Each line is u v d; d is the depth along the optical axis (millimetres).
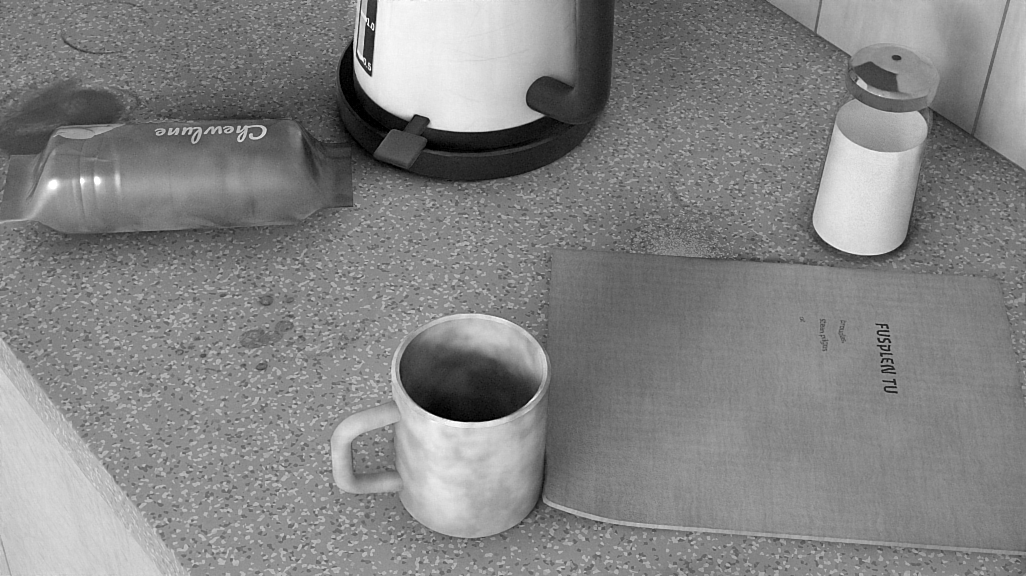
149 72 1213
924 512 937
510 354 920
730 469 956
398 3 1081
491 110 1112
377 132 1135
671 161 1157
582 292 1056
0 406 1298
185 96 1194
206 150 1050
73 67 1215
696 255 1088
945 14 1155
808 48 1256
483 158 1122
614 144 1168
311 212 1071
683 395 995
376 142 1140
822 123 1192
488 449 867
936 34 1169
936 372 1014
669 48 1251
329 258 1078
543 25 1093
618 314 1043
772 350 1024
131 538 1139
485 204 1119
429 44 1086
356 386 999
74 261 1069
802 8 1266
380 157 1089
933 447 972
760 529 925
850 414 988
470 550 914
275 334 1028
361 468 954
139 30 1249
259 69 1219
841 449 969
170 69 1216
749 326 1038
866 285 1068
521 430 869
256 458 957
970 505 941
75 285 1054
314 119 1179
